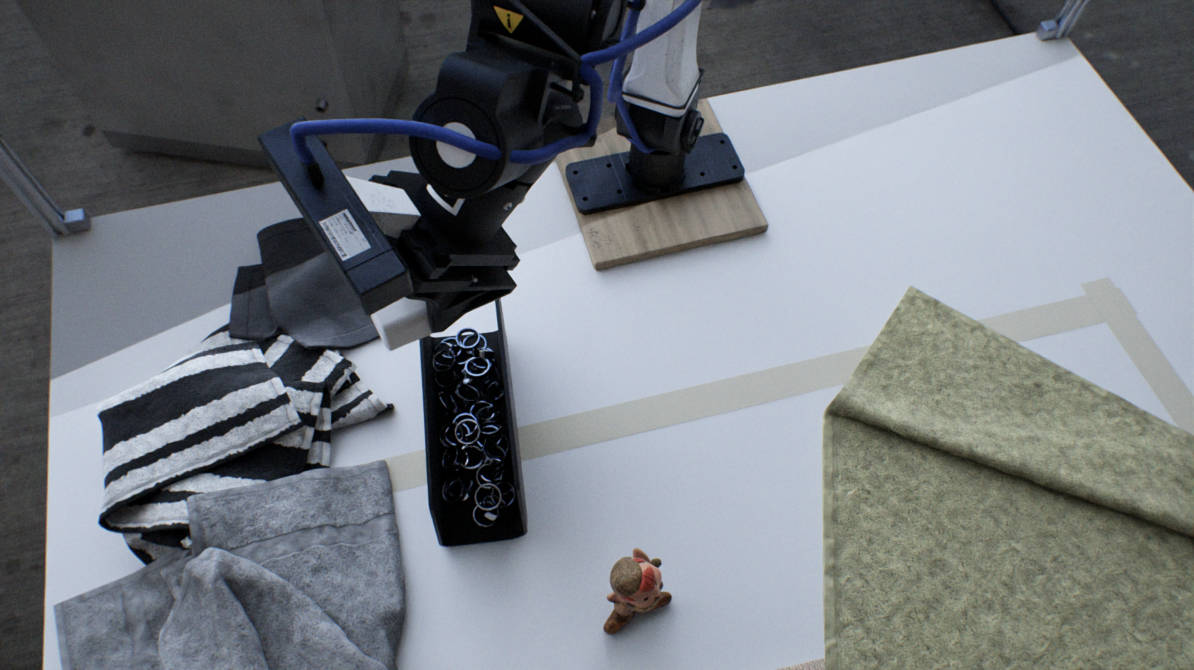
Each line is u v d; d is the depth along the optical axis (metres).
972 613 0.777
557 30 0.487
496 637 0.757
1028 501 0.831
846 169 1.041
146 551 0.772
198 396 0.811
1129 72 2.204
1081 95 1.115
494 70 0.444
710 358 0.904
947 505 0.827
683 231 0.970
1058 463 0.839
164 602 0.754
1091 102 1.109
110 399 0.809
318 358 0.867
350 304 0.919
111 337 0.895
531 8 0.485
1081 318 0.943
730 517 0.818
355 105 1.777
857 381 0.889
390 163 1.023
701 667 0.750
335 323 0.905
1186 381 0.908
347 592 0.745
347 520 0.793
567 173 0.994
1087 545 0.812
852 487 0.833
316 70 1.656
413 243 0.531
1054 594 0.788
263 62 1.658
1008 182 1.038
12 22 2.168
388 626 0.743
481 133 0.450
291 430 0.813
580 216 0.976
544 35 0.494
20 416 1.642
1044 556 0.805
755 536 0.810
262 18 1.565
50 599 0.763
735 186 1.005
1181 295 0.963
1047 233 1.001
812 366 0.903
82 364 0.878
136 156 1.967
